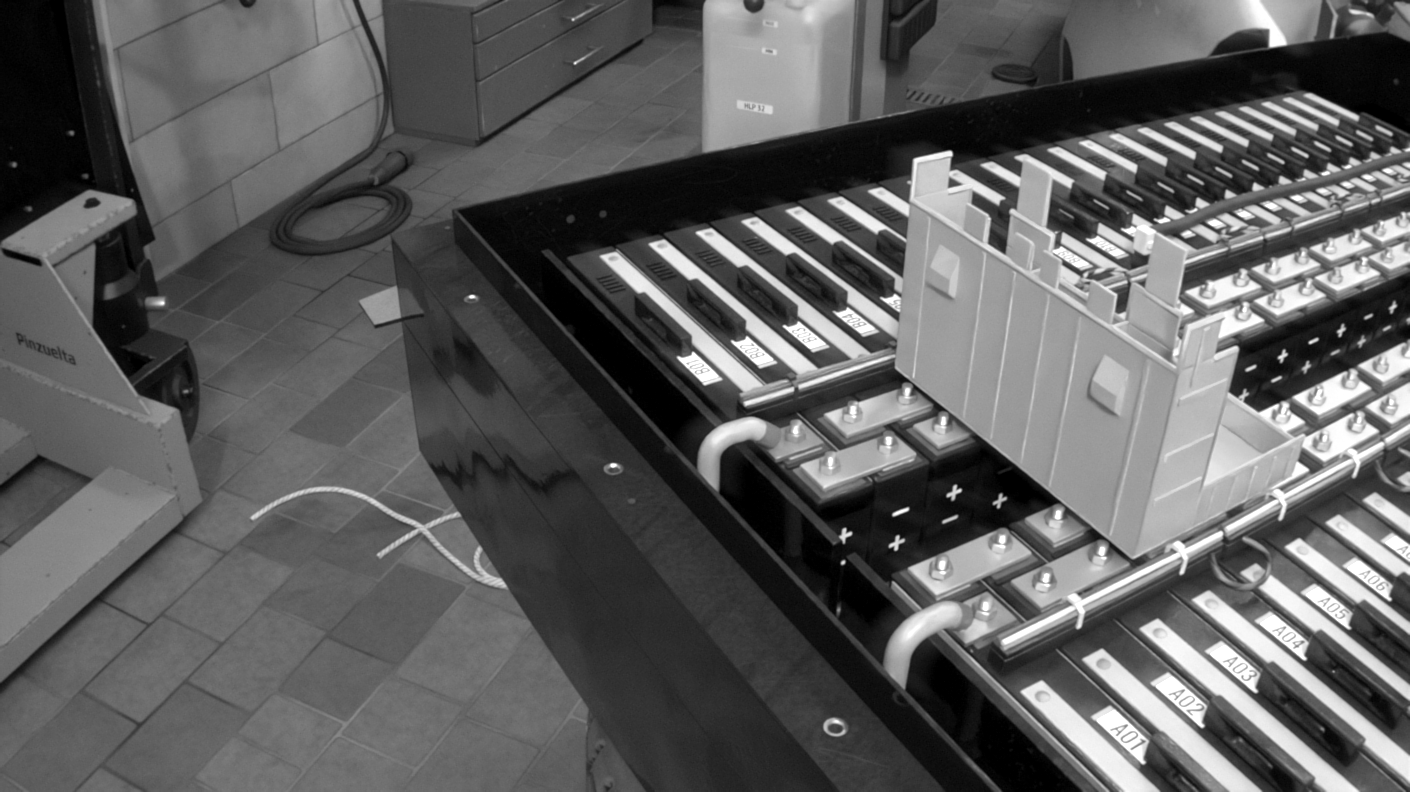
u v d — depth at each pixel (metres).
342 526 1.923
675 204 0.943
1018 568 0.600
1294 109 1.146
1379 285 0.853
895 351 0.725
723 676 0.556
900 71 2.266
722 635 0.557
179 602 1.760
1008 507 0.730
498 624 1.752
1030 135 1.096
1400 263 0.870
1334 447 0.675
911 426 0.698
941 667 0.564
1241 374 0.800
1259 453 0.651
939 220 0.646
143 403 1.787
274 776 1.502
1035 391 0.616
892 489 0.667
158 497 1.828
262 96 2.733
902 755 0.499
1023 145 1.097
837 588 0.642
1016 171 0.990
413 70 3.102
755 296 0.808
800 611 0.553
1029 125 1.089
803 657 0.546
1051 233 0.633
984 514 0.721
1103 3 1.799
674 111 3.351
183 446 1.831
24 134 2.125
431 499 1.981
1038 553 0.613
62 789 1.449
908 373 0.709
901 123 1.015
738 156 0.950
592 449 0.671
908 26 2.115
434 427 0.910
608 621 0.677
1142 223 0.916
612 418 0.690
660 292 0.817
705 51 2.011
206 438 2.103
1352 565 0.596
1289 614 0.569
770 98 2.001
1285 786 0.474
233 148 2.690
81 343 1.780
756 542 0.574
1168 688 0.531
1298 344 0.826
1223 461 0.645
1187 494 0.581
